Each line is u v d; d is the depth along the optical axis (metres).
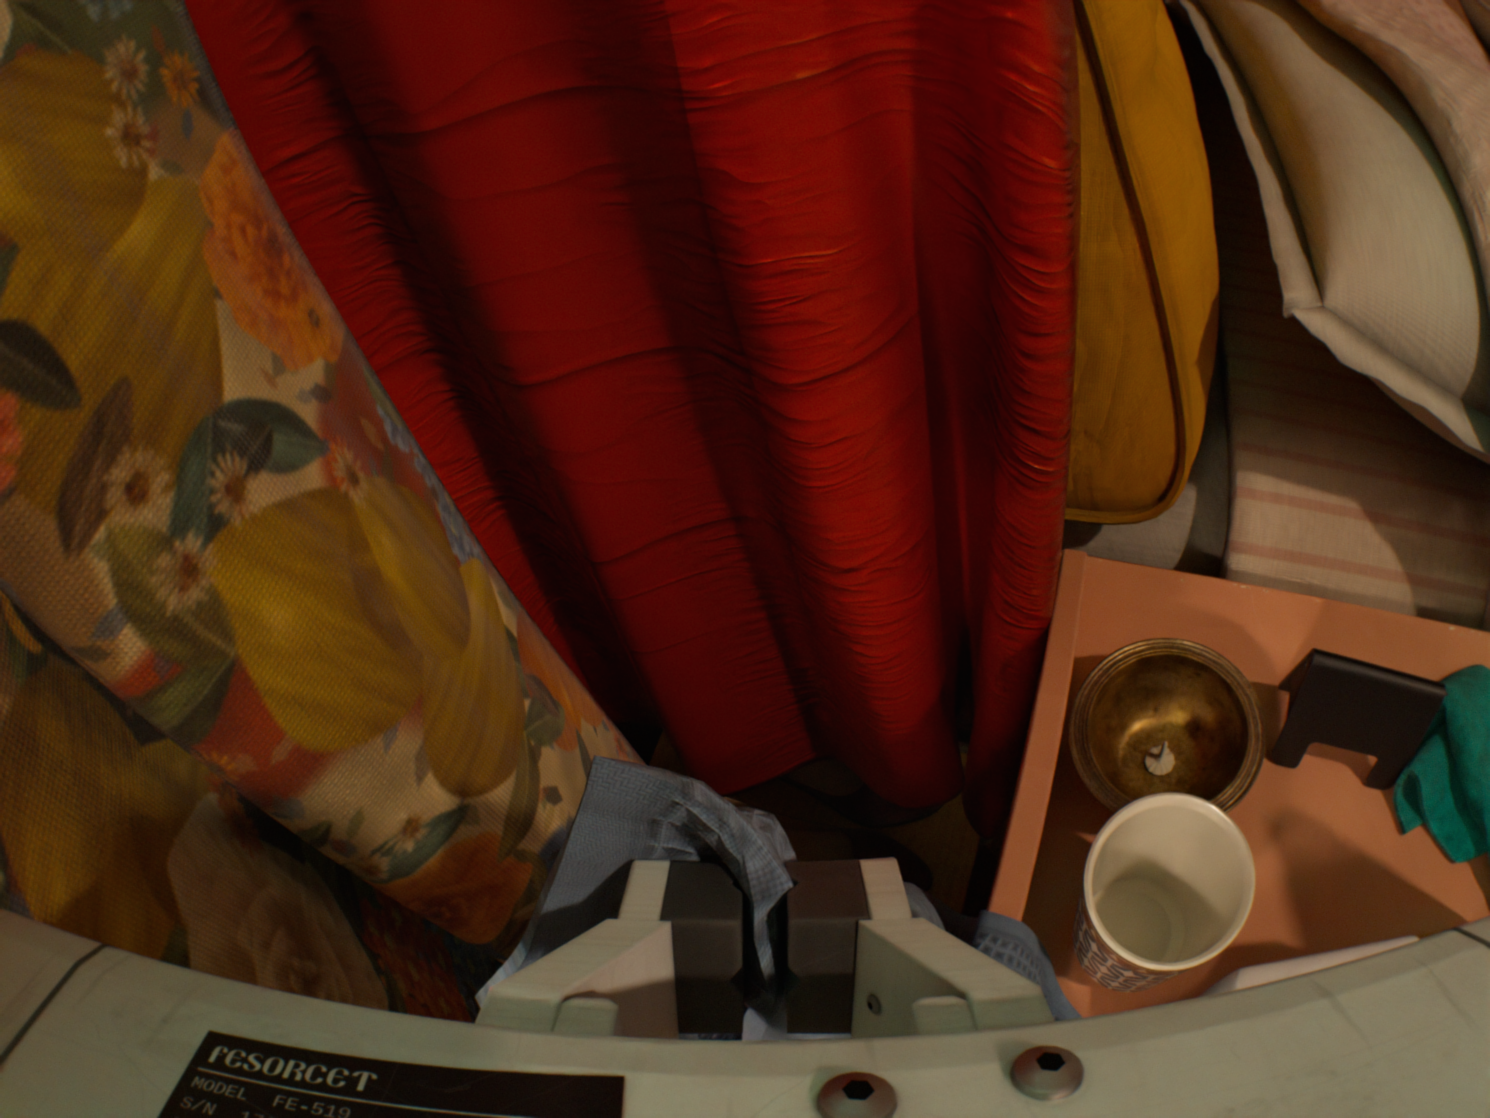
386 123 0.291
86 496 0.132
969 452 0.442
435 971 0.299
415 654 0.234
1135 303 0.432
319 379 0.210
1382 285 0.380
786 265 0.306
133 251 0.137
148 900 0.154
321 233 0.353
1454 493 0.493
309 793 0.206
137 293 0.139
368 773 0.222
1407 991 0.057
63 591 0.133
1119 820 0.353
